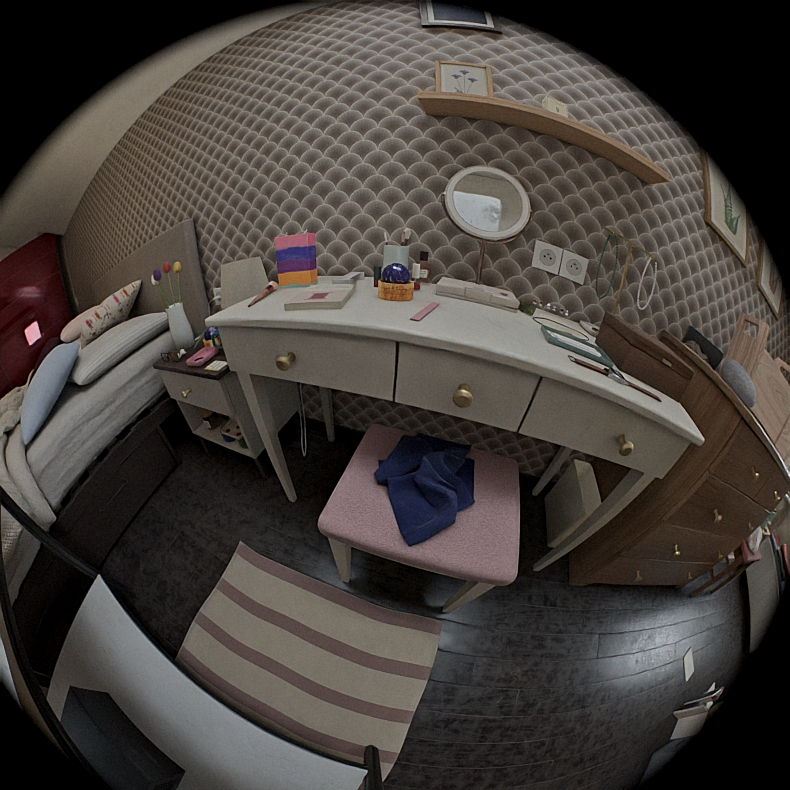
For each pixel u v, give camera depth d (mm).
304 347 447
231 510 957
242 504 982
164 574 708
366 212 576
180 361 758
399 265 438
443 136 336
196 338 903
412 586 768
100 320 746
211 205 625
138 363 788
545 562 701
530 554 818
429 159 405
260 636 613
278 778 171
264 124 358
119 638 334
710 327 247
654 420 250
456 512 443
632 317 449
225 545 842
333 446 1235
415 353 384
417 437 585
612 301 461
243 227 688
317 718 430
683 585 448
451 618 678
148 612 577
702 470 237
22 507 237
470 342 328
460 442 1048
